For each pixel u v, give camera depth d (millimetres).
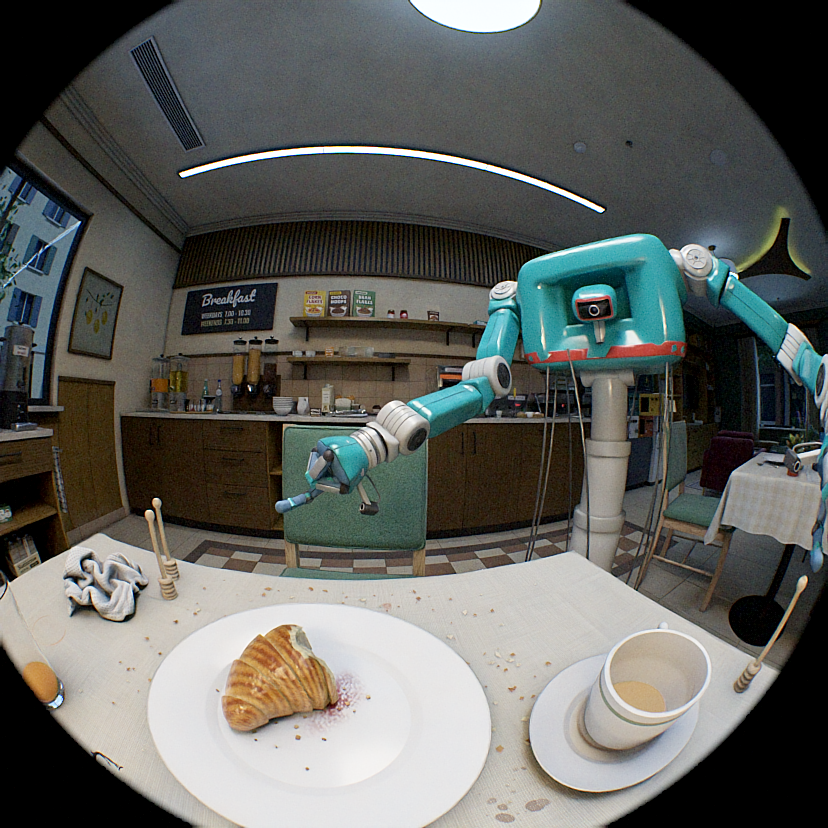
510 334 682
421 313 2587
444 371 2150
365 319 2274
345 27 476
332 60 725
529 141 1328
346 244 2468
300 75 802
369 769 71
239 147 1321
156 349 2116
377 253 2520
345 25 460
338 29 485
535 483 2022
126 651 102
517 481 2000
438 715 117
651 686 76
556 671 149
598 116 854
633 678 93
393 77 903
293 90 917
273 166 1638
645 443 2636
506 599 275
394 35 563
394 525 761
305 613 227
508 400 2336
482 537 1986
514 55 602
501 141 1396
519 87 853
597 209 1857
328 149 1525
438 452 1918
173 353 2267
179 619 181
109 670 68
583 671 128
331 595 288
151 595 197
